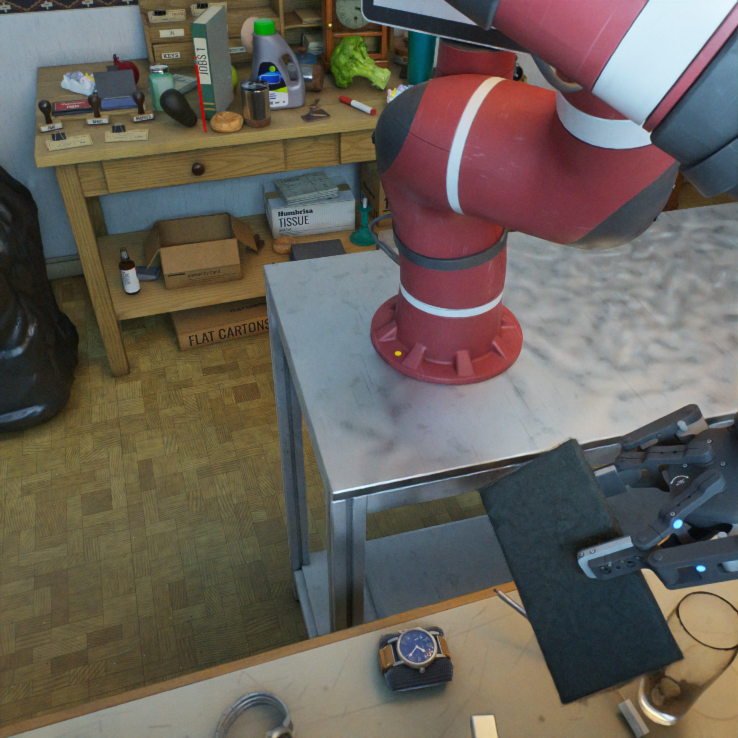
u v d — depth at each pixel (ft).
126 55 7.610
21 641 5.406
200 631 5.488
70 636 5.442
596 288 3.667
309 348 3.281
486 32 2.402
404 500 2.818
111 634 5.459
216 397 7.392
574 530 1.688
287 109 6.690
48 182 8.185
